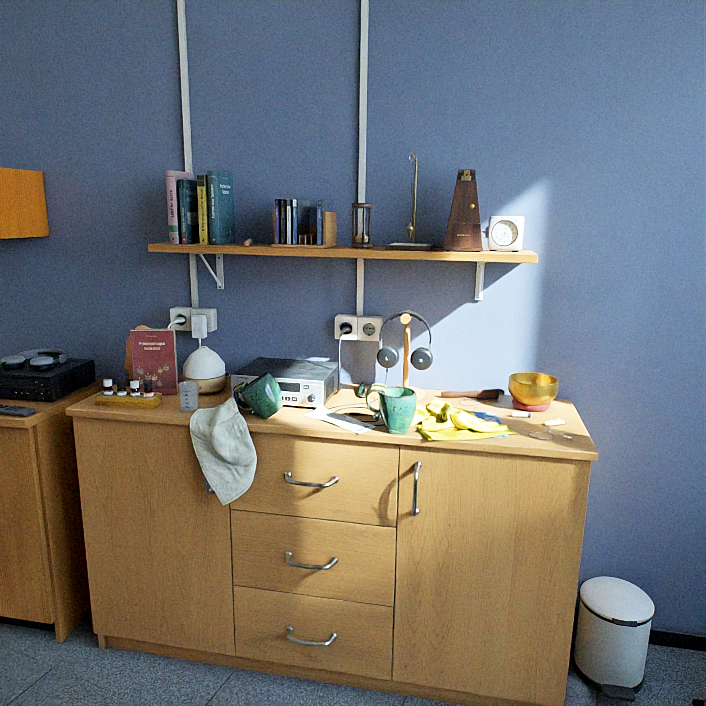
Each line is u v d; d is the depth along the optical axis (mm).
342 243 1813
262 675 1750
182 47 1761
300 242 1681
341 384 1857
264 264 1875
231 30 1737
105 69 1833
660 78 1558
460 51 1634
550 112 1625
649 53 1550
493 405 1713
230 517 1633
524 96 1628
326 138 1753
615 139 1609
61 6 1816
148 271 1956
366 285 1828
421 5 1627
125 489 1671
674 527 1812
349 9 1664
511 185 1685
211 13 1737
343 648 1650
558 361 1769
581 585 1785
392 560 1561
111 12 1791
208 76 1779
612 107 1594
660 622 1888
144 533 1692
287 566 1626
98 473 1676
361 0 1641
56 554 1819
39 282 2042
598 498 1837
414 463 1485
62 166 1931
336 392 1813
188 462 1612
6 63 1890
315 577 1617
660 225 1635
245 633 1702
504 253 1558
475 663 1582
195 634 1737
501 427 1495
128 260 1961
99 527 1717
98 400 1655
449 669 1601
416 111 1689
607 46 1564
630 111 1588
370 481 1522
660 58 1548
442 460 1473
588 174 1641
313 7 1680
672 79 1553
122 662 1791
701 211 1608
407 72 1671
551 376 1712
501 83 1632
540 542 1471
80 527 1928
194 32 1758
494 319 1777
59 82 1871
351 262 1821
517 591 1512
